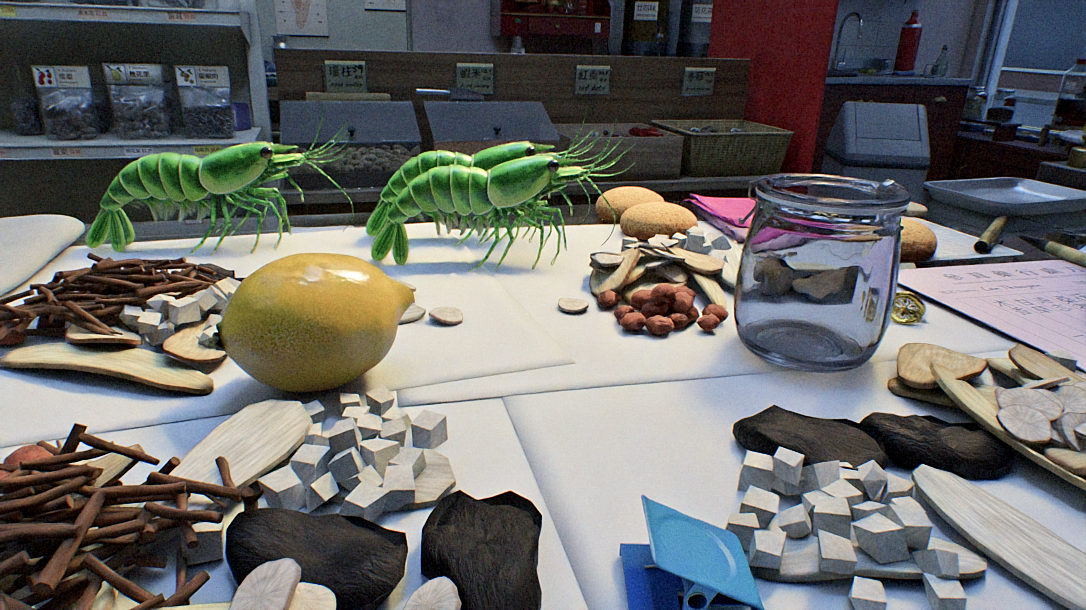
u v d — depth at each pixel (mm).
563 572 212
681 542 200
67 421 281
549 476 257
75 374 319
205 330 335
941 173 4495
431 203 464
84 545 190
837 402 317
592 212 2059
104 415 286
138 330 366
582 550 221
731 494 251
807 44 2127
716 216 600
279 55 1950
